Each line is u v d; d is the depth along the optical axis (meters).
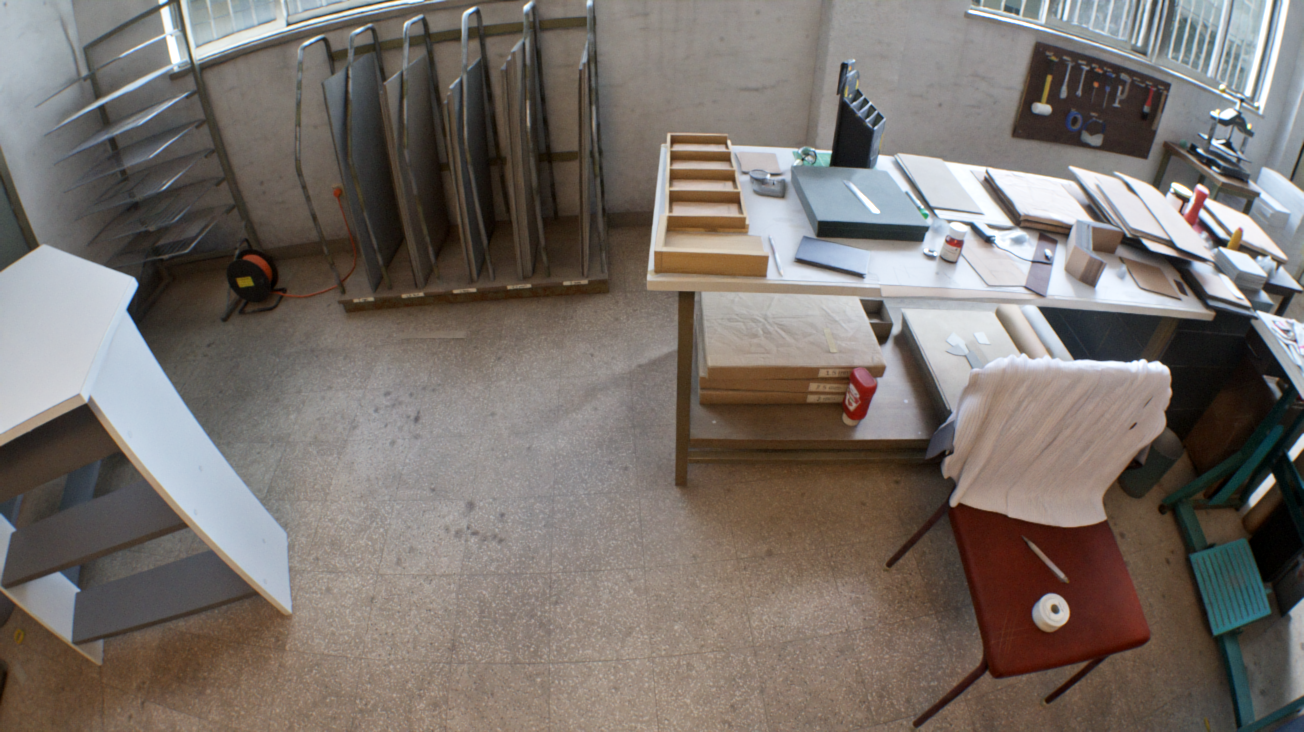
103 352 0.686
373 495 1.552
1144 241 1.125
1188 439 1.604
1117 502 1.499
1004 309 1.798
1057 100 2.375
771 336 1.548
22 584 0.728
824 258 1.102
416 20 1.807
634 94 2.311
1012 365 0.843
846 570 1.400
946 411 1.470
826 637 1.262
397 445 1.702
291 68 1.970
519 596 1.342
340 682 1.117
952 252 1.109
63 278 0.878
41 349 0.670
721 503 1.569
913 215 1.195
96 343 0.683
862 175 1.354
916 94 2.388
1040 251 1.187
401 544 1.434
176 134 1.817
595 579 1.387
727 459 1.527
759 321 1.598
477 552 1.432
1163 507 1.439
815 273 1.082
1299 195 2.092
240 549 1.090
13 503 0.818
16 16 0.964
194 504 0.943
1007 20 2.099
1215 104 2.338
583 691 1.163
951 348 1.626
